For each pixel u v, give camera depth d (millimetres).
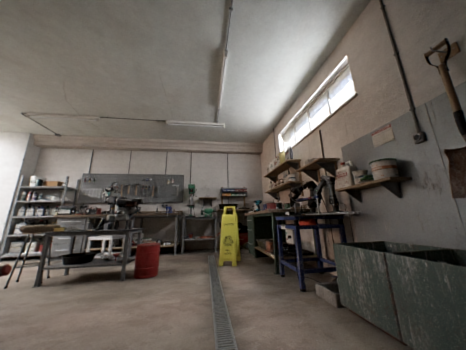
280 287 2032
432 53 1311
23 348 1135
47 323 1414
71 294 1981
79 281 2418
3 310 1648
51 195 4464
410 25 1561
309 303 1636
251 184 5516
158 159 5271
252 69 2810
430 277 921
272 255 2750
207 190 5269
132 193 4896
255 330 1260
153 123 4287
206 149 5331
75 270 2989
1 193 4168
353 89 2306
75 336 1243
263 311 1515
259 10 2017
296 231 2041
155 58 2579
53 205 4587
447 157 1214
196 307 1614
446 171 1305
